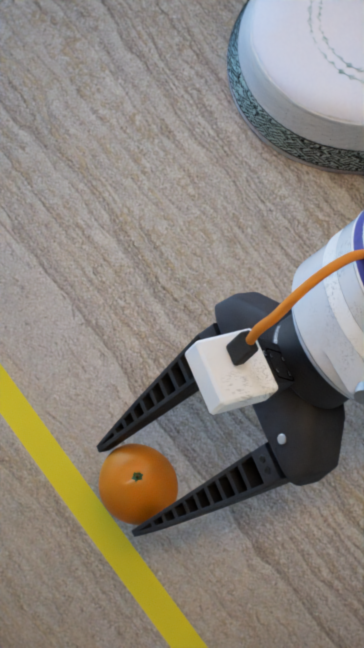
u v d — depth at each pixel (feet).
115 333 3.625
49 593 3.530
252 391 2.652
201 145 3.696
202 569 3.538
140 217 3.668
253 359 2.681
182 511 3.097
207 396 2.651
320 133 3.514
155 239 3.660
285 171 3.685
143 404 3.122
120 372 3.610
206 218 3.668
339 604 3.524
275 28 3.462
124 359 3.615
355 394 2.610
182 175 3.684
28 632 3.516
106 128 3.703
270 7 3.469
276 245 3.657
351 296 2.587
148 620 3.520
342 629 3.515
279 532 3.551
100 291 3.641
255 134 3.700
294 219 3.667
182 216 3.669
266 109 3.561
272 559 3.541
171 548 3.546
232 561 3.541
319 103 3.438
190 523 3.555
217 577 3.535
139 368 3.612
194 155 3.692
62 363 3.614
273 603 3.525
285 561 3.540
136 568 3.538
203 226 3.665
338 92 3.435
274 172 3.685
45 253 3.655
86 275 3.647
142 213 3.670
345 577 3.534
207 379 2.641
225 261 3.651
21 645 3.511
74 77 3.724
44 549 3.546
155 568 3.538
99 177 3.684
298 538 3.549
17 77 3.724
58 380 3.608
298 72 3.447
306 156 3.634
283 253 3.654
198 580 3.534
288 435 2.839
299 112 3.474
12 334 3.625
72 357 3.616
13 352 3.618
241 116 3.707
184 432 3.588
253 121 3.653
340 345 2.625
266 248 3.656
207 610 3.523
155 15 3.749
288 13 3.458
